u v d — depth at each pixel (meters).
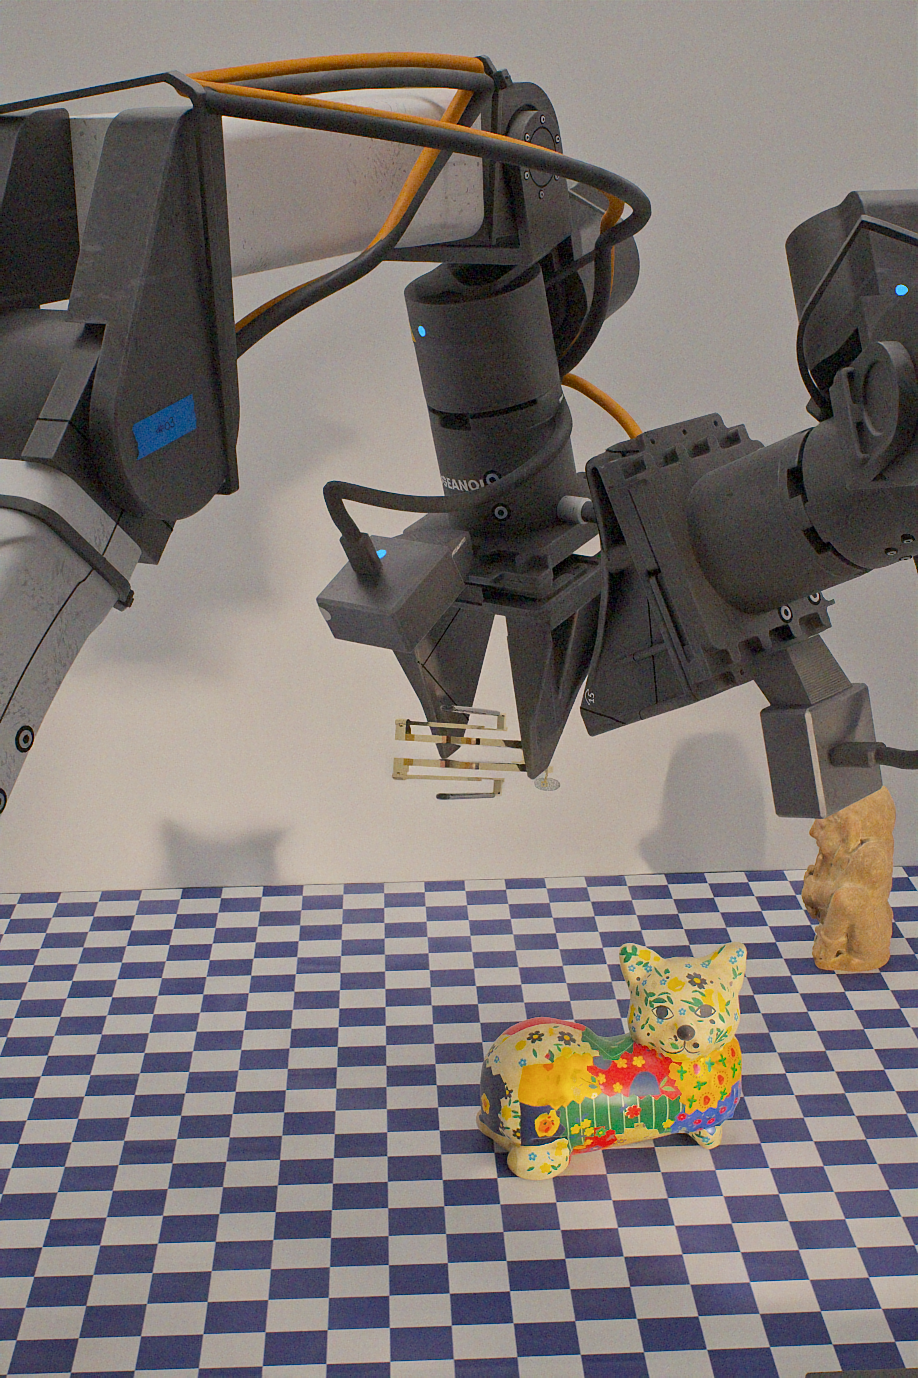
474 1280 0.850
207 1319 0.826
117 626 1.224
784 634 0.861
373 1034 1.070
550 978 1.131
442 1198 0.913
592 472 0.854
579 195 0.926
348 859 1.264
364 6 1.143
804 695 0.833
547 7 1.147
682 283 1.187
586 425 1.205
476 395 0.914
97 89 0.683
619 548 0.862
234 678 1.234
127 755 1.243
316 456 1.203
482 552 0.933
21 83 1.147
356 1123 0.979
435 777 0.967
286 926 1.207
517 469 0.910
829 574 0.809
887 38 1.158
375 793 1.254
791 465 0.800
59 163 0.718
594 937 1.184
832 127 1.169
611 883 1.261
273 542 1.215
